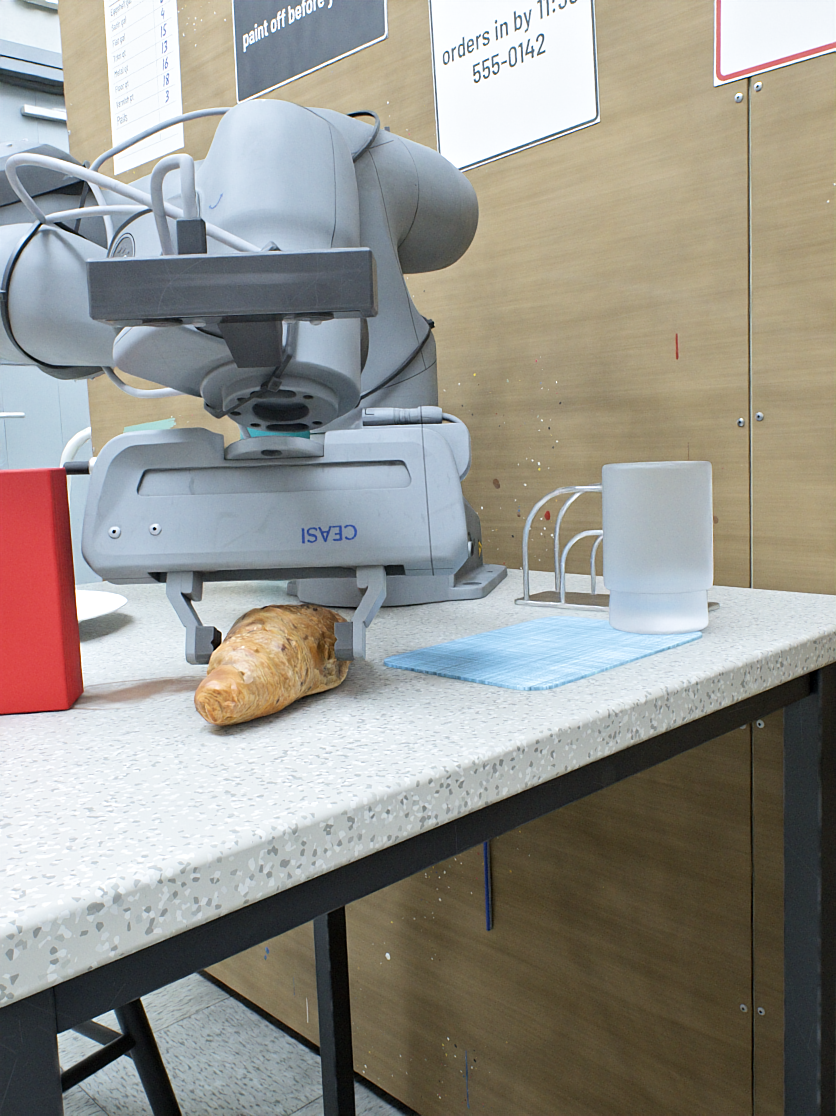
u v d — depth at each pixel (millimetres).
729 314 845
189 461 528
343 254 430
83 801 383
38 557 508
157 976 367
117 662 635
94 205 921
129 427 1627
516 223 1001
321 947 1212
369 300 432
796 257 798
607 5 899
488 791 425
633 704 499
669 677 538
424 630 701
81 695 550
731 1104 927
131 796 386
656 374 903
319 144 559
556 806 528
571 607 760
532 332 1001
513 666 571
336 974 1213
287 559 514
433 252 861
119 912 309
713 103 835
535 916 1083
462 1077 1199
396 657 607
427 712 488
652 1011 982
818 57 769
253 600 871
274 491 526
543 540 1019
